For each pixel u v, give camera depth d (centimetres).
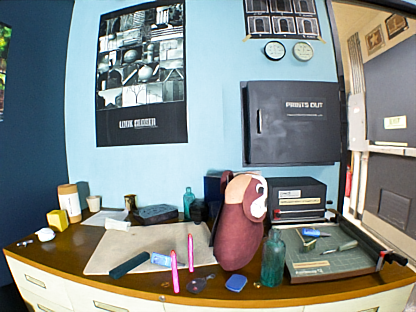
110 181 117.1
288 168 103.3
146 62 106.2
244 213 55.1
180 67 104.4
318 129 86.8
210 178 100.8
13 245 59.8
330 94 84.2
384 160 173.9
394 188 157.0
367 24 177.7
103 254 63.7
